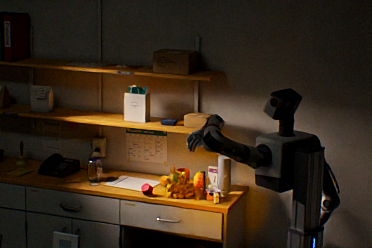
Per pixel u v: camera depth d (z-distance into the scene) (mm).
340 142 4462
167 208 4435
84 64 4703
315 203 3919
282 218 4683
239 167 4711
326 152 4503
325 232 4607
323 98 4443
